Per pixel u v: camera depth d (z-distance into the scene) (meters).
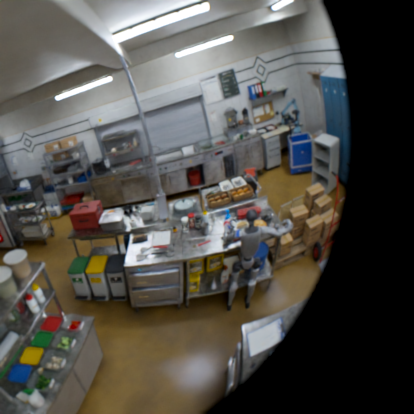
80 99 5.666
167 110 4.615
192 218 2.181
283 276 1.139
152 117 4.832
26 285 1.471
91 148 5.801
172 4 1.521
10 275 1.506
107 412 0.990
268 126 3.275
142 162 4.841
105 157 5.186
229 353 0.895
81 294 2.777
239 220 1.715
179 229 2.217
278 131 2.853
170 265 1.840
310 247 0.987
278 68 2.895
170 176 4.232
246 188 1.976
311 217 1.231
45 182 6.715
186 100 4.339
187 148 4.443
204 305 1.683
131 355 1.583
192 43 3.088
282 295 0.949
